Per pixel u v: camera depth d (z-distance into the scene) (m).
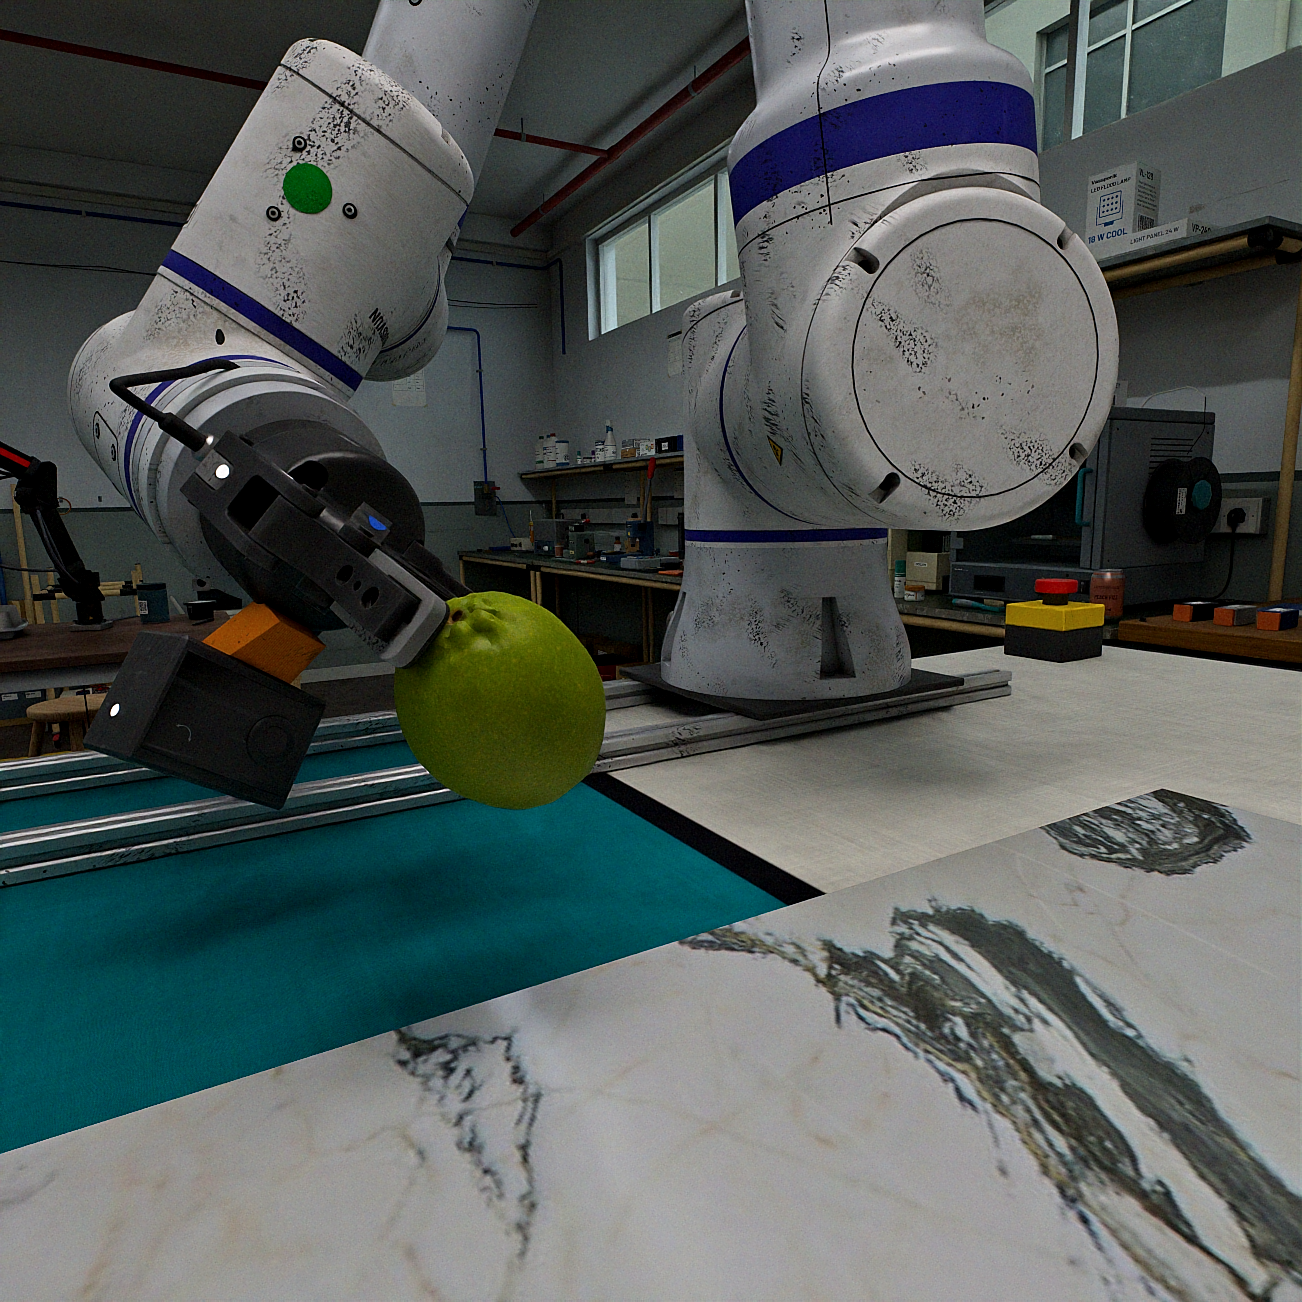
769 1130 0.227
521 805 0.257
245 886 0.384
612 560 4.023
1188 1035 0.263
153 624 2.517
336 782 0.466
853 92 0.391
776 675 0.607
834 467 0.419
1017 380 0.410
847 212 0.404
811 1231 0.195
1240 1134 0.222
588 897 0.366
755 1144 0.222
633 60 3.638
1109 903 0.350
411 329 0.504
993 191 0.395
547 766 0.243
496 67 0.527
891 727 0.631
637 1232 0.196
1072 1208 0.200
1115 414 1.935
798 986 0.294
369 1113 0.236
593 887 0.376
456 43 0.506
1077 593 2.039
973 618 2.095
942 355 0.402
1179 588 2.151
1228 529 2.240
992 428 0.412
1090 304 0.410
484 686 0.230
